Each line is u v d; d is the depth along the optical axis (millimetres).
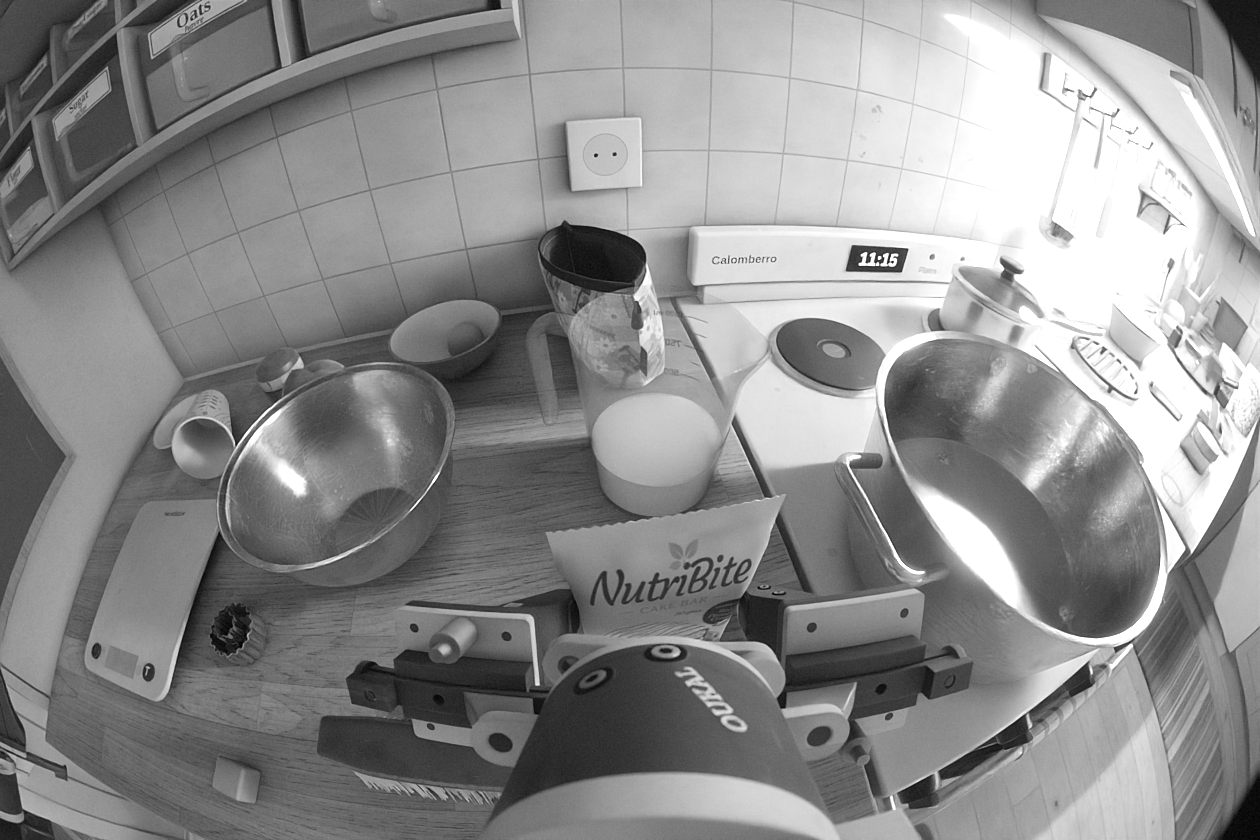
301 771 210
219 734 215
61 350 289
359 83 353
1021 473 331
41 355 253
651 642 87
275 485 326
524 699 104
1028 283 642
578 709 67
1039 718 277
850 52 375
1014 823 548
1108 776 477
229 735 217
